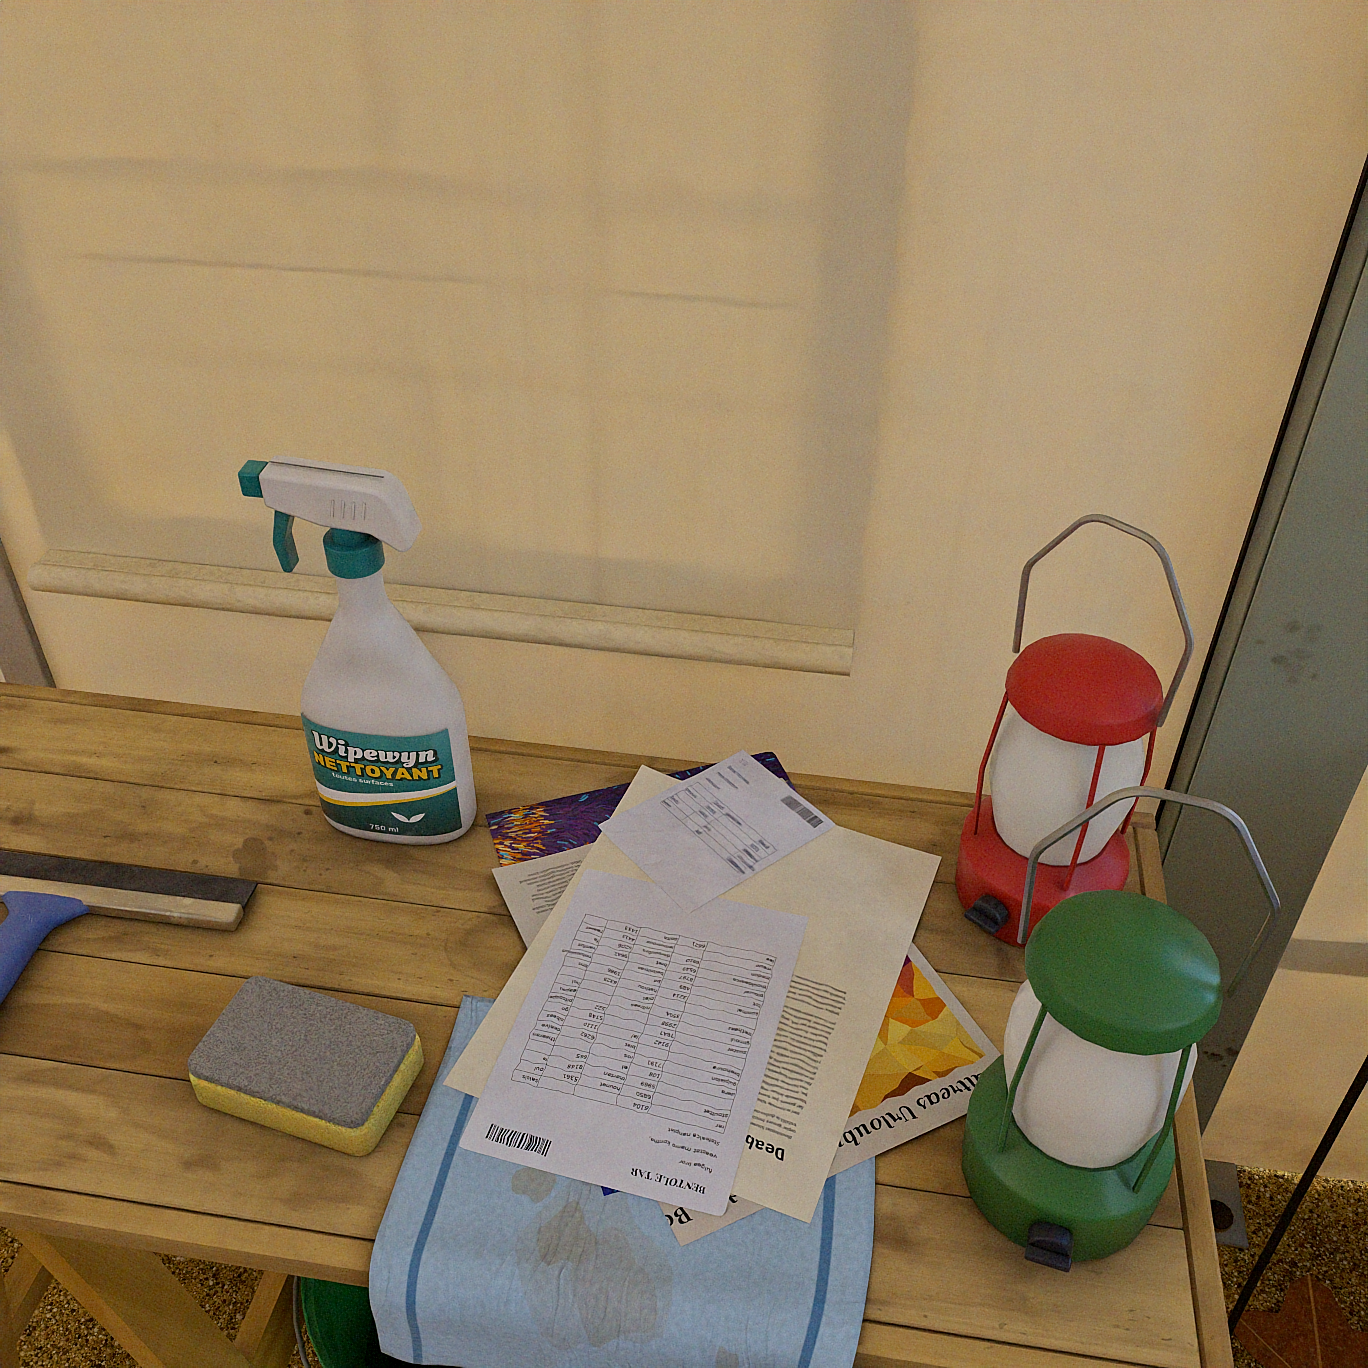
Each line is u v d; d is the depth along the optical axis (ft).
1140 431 2.855
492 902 2.852
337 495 2.466
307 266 2.877
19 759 3.182
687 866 2.917
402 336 2.945
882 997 2.657
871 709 3.450
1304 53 2.362
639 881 2.884
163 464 3.250
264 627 3.606
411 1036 2.461
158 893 2.828
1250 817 3.249
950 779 3.556
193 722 3.286
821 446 2.930
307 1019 2.485
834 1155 2.395
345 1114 2.334
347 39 2.570
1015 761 2.554
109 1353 3.942
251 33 2.588
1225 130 2.461
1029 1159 2.189
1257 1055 4.057
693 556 3.173
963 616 3.224
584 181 2.660
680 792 3.096
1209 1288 2.223
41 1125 2.444
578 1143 2.412
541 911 2.822
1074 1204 2.159
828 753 3.568
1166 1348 2.149
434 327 2.916
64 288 2.987
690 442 2.983
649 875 2.896
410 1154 2.396
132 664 3.774
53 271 2.964
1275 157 2.476
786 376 2.843
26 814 3.044
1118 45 2.402
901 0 2.359
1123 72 2.428
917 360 2.836
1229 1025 3.730
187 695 3.816
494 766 3.172
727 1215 2.311
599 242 2.733
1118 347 2.748
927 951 2.757
